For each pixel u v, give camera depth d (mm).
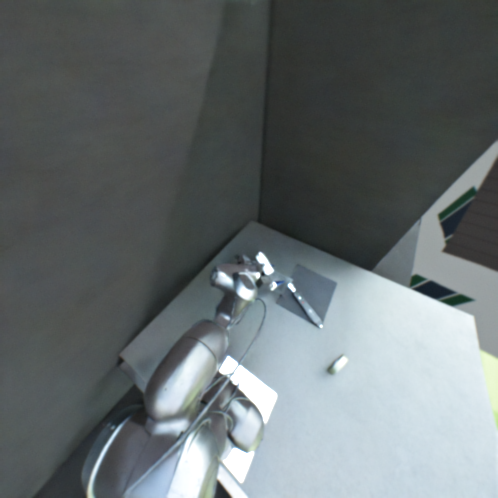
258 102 1251
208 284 1281
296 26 1010
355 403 892
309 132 1263
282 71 1151
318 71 1058
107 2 572
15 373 800
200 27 784
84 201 708
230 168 1307
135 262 1005
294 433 824
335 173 1326
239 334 1075
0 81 492
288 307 1180
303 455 786
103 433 333
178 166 962
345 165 1259
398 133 1025
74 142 622
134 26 630
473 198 9663
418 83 896
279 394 905
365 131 1095
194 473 281
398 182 1154
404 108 962
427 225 11021
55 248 703
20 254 640
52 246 693
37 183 598
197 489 276
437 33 808
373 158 1150
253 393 898
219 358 404
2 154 532
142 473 287
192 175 1061
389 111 995
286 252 1476
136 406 372
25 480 1110
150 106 748
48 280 731
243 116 1191
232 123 1140
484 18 752
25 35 495
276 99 1258
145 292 1163
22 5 482
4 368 763
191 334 407
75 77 572
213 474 301
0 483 1002
